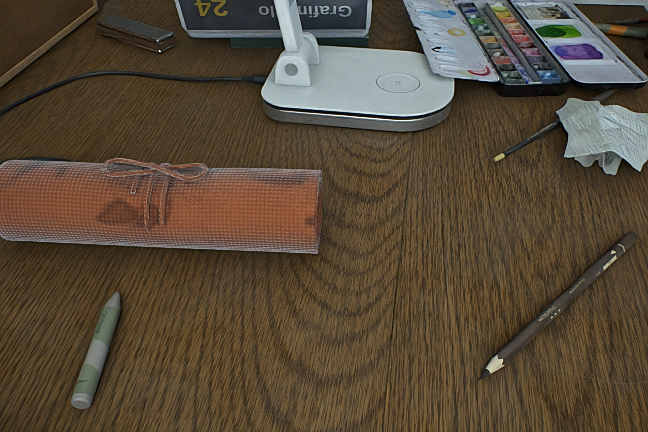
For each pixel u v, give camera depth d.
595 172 0.439
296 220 0.343
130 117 0.510
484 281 0.354
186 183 0.353
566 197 0.416
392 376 0.302
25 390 0.298
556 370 0.304
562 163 0.449
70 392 0.297
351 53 0.562
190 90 0.548
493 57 0.564
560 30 0.632
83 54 0.613
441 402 0.290
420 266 0.364
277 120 0.500
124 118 0.509
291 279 0.357
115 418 0.286
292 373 0.305
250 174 0.355
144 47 0.616
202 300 0.345
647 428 0.278
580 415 0.284
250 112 0.515
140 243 0.364
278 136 0.484
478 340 0.320
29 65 0.594
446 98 0.491
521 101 0.524
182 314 0.336
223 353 0.315
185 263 0.369
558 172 0.440
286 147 0.471
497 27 0.642
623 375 0.301
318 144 0.474
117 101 0.533
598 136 0.432
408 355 0.312
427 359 0.310
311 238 0.347
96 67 0.588
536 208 0.407
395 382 0.300
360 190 0.425
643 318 0.330
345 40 0.612
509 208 0.407
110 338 0.316
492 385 0.298
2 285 0.356
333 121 0.488
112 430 0.281
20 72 0.581
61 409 0.290
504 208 0.407
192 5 0.571
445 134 0.483
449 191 0.423
